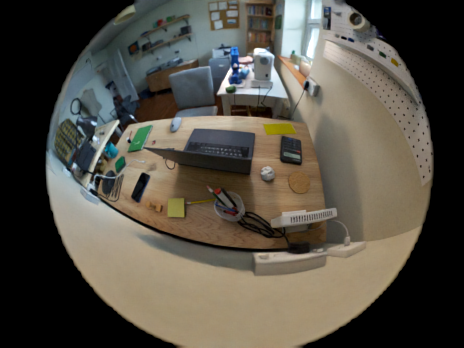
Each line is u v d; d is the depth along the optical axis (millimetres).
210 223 406
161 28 1031
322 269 129
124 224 261
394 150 132
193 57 1922
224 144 560
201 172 509
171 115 1903
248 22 1179
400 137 103
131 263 78
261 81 787
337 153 437
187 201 447
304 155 541
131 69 1761
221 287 101
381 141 185
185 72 861
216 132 599
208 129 613
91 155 414
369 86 170
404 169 92
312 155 540
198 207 436
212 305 57
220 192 336
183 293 67
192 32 1346
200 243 433
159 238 303
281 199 445
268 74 732
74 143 539
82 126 231
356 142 310
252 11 870
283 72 1232
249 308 56
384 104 133
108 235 109
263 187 472
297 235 371
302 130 624
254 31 1360
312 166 511
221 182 486
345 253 145
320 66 454
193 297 65
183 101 1120
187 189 472
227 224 405
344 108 357
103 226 128
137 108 2281
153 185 478
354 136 319
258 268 157
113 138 1702
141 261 100
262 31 1338
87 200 200
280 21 797
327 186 501
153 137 631
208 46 1711
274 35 1343
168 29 1122
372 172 227
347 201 338
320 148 593
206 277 126
